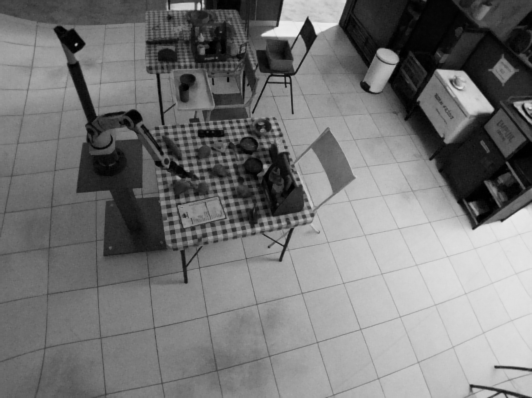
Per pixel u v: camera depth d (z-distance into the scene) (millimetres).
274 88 3374
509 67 2655
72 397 1682
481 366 2198
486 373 2177
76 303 1947
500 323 2410
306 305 2226
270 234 2464
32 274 1975
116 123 1329
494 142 2518
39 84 2838
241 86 2335
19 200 2219
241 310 2128
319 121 3234
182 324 2015
